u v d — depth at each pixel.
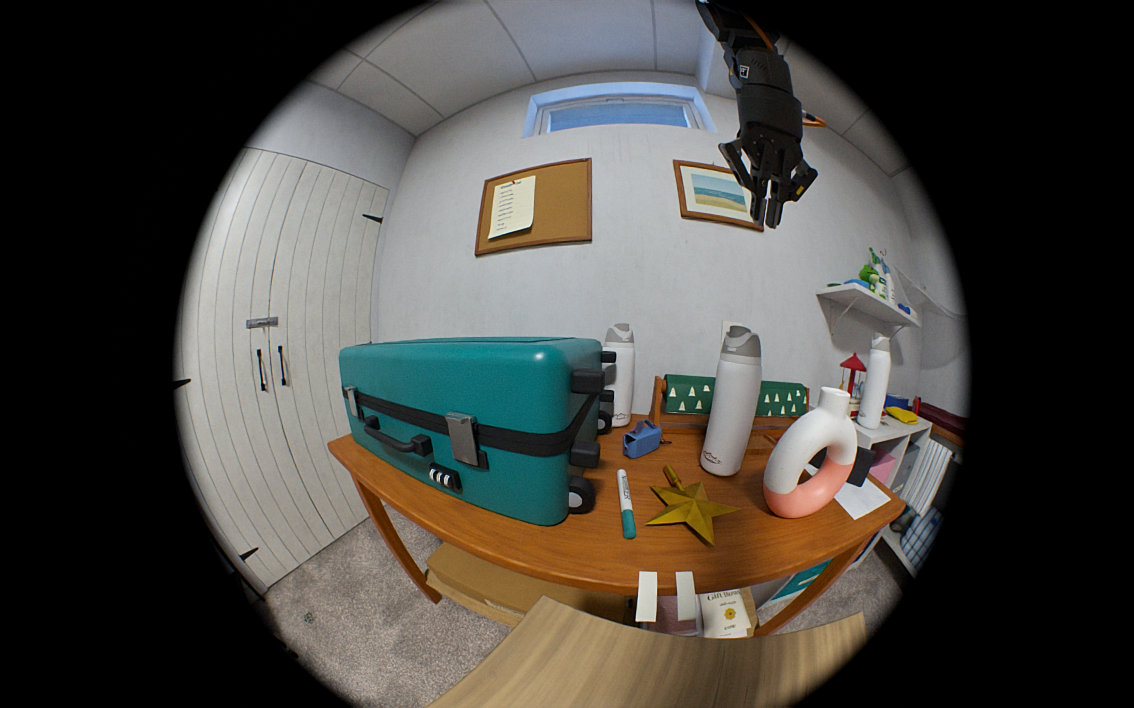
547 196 0.611
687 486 0.294
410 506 0.231
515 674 0.051
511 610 0.401
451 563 0.488
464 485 0.254
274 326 0.337
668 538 0.211
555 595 0.434
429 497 0.260
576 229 0.613
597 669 0.058
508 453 0.225
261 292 0.237
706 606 0.364
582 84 0.454
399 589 0.454
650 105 0.511
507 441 0.220
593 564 0.184
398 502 0.231
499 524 0.236
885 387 0.182
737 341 0.288
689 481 0.322
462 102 0.524
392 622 0.287
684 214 0.520
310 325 0.527
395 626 0.276
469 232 0.709
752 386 0.278
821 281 0.426
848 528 0.096
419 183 0.731
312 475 0.497
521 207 0.636
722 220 0.492
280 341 0.378
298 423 0.471
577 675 0.054
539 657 0.068
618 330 0.516
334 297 0.632
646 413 0.670
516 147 0.600
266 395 0.311
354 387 0.292
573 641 0.084
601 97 0.533
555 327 0.693
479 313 0.750
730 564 0.149
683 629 0.286
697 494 0.258
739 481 0.296
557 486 0.230
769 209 0.155
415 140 0.694
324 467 0.576
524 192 0.623
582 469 0.341
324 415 0.620
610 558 0.191
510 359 0.208
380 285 0.882
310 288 0.489
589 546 0.210
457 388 0.227
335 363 0.687
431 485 0.277
